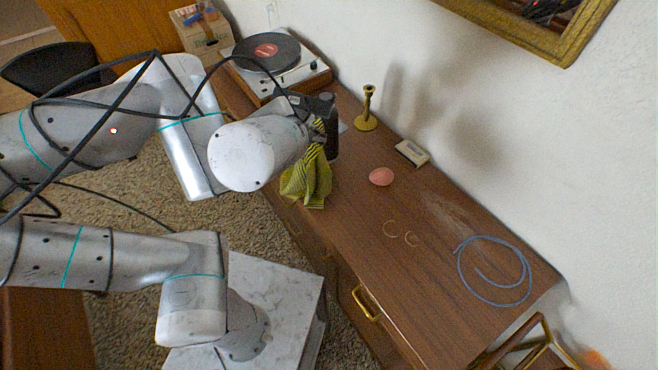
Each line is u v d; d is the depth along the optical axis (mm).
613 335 769
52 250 444
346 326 1539
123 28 2134
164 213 1957
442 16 733
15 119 391
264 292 943
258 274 976
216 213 1942
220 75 1356
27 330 950
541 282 798
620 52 493
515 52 631
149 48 2301
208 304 533
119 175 2148
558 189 701
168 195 2035
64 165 328
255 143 391
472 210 926
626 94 513
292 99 605
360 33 1025
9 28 3396
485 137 802
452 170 974
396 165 1034
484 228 891
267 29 1688
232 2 1957
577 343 887
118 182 2113
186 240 585
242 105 1237
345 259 854
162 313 521
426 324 752
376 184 993
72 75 1708
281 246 1797
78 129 398
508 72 665
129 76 420
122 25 2118
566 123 616
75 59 1659
